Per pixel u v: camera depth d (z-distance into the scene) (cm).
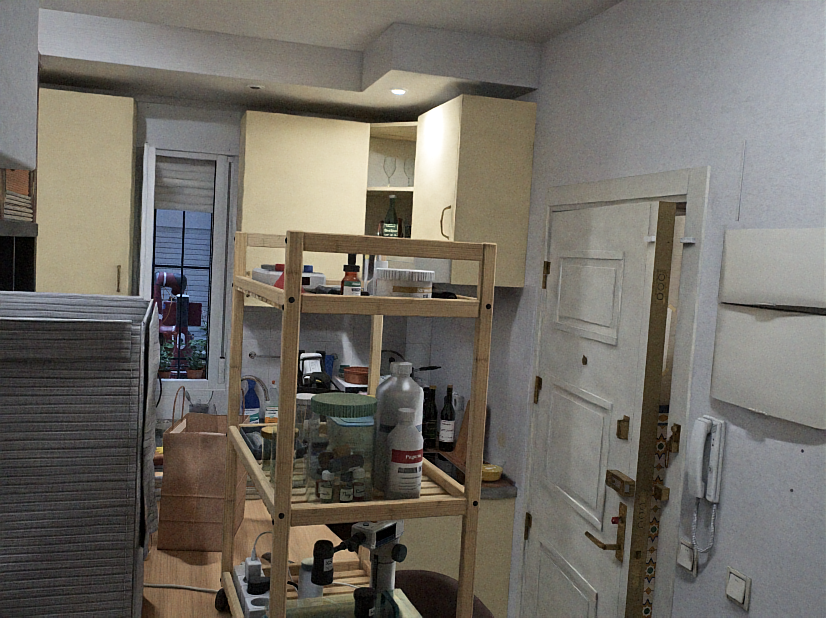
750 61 202.0
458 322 399.3
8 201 201.4
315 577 132.5
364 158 383.3
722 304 207.4
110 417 123.2
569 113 294.4
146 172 355.2
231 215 403.9
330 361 417.0
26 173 226.9
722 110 211.8
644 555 232.3
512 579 328.6
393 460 125.4
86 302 167.7
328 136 377.3
